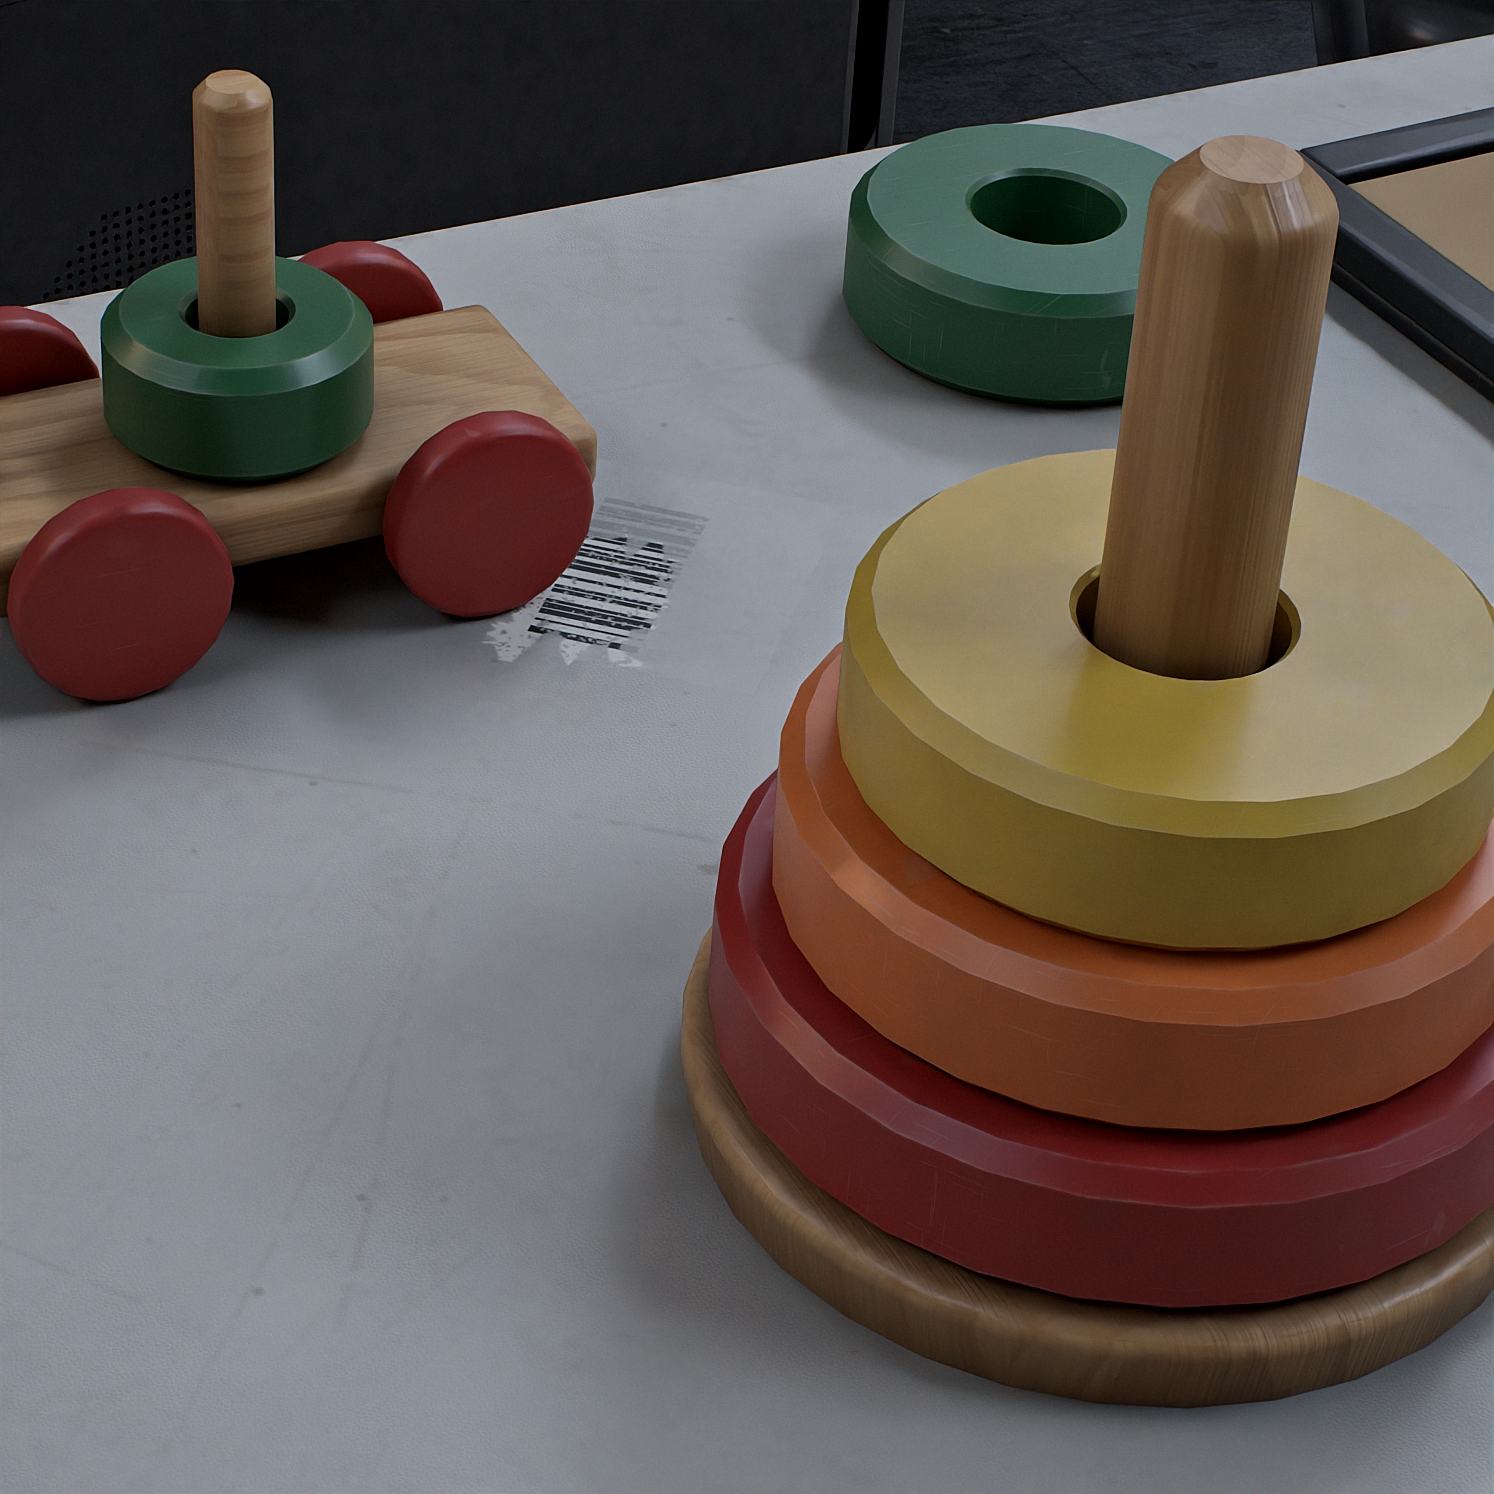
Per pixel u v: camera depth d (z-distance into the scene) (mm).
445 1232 494
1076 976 455
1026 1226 466
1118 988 454
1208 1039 455
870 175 693
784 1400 474
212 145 572
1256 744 457
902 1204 473
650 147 1950
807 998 483
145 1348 474
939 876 469
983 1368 478
